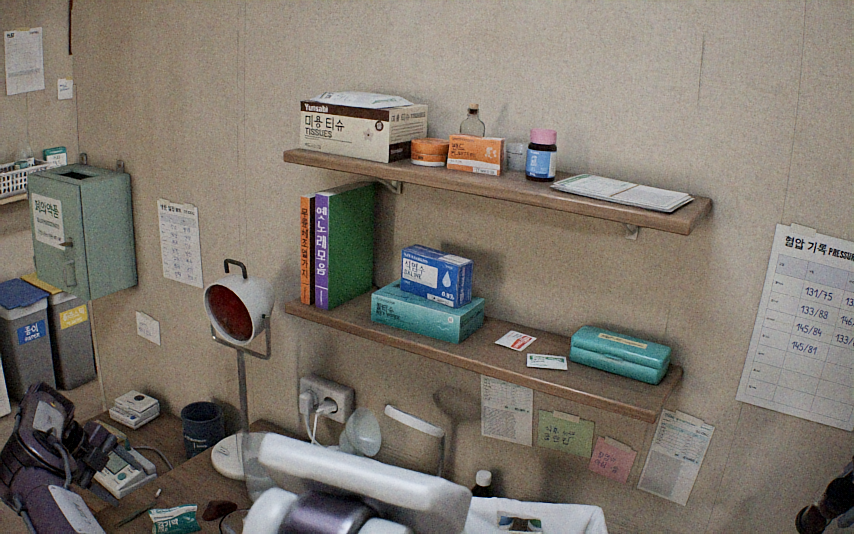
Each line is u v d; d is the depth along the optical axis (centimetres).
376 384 149.3
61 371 314.3
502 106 119.0
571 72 111.1
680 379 113.8
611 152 111.0
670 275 110.7
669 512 120.3
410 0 122.9
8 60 287.0
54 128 318.2
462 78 121.6
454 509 37.4
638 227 111.7
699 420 113.3
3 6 276.8
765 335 104.1
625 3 103.5
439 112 125.6
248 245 159.3
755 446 109.0
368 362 148.9
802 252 98.1
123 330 196.1
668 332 113.1
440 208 130.5
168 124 164.4
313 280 130.9
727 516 114.3
